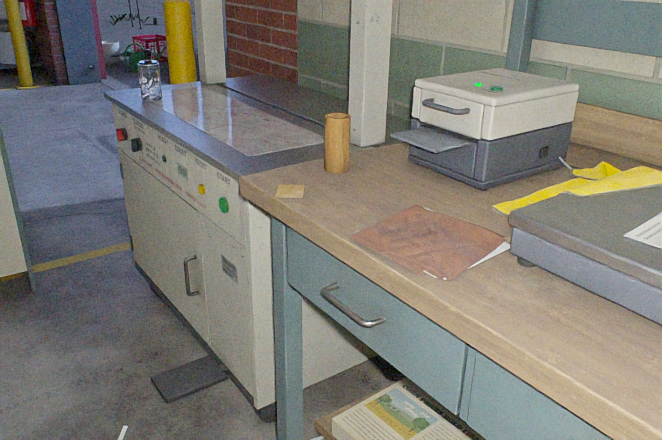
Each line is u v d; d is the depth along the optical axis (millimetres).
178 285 1932
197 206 1632
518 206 1014
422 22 1753
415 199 1049
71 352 2030
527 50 1435
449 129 1110
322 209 1002
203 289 1747
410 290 793
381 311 912
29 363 1973
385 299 896
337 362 1745
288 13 2320
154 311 2267
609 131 1306
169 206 1824
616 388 600
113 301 2326
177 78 2577
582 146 1355
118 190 3385
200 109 1847
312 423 1744
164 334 2133
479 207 1021
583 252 733
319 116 1798
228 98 1989
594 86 1366
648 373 622
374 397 1481
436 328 815
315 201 1033
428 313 774
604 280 724
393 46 1876
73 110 5011
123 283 2451
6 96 5433
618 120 1284
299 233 1063
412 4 1769
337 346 1721
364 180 1131
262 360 1566
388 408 1447
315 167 1194
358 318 904
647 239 730
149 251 2114
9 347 2050
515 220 807
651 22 1199
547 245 780
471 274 808
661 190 890
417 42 1788
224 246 1542
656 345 667
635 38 1232
